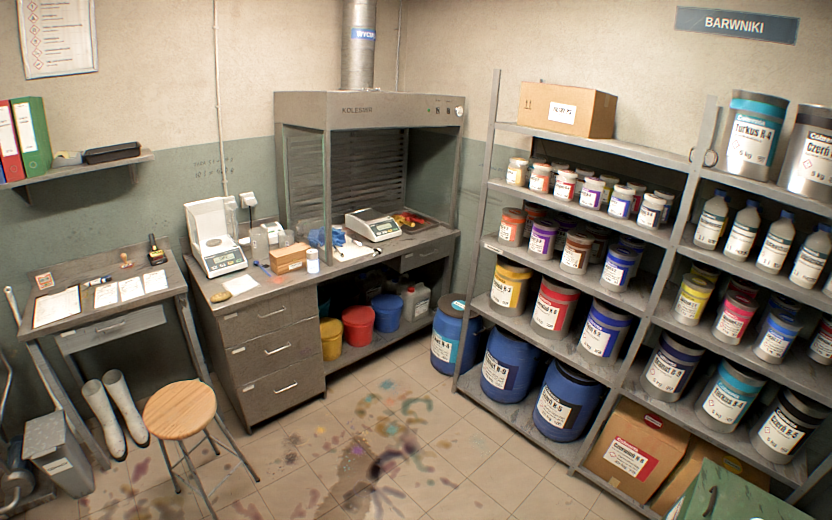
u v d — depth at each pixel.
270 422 1.967
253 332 1.646
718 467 1.031
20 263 1.287
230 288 1.599
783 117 0.861
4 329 1.289
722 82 1.141
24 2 0.952
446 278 2.576
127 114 1.452
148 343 1.900
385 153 2.461
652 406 1.302
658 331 1.619
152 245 1.674
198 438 1.782
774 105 0.847
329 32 2.005
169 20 1.411
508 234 1.747
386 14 2.205
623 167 1.581
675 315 1.220
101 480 1.407
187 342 2.023
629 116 1.490
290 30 1.845
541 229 1.601
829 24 0.776
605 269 1.428
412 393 2.280
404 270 2.226
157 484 1.474
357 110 1.641
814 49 0.843
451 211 2.392
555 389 1.725
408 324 2.643
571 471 1.692
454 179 2.302
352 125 1.655
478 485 1.683
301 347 1.883
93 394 1.493
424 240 2.248
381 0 2.136
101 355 1.707
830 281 0.795
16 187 1.091
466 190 2.372
